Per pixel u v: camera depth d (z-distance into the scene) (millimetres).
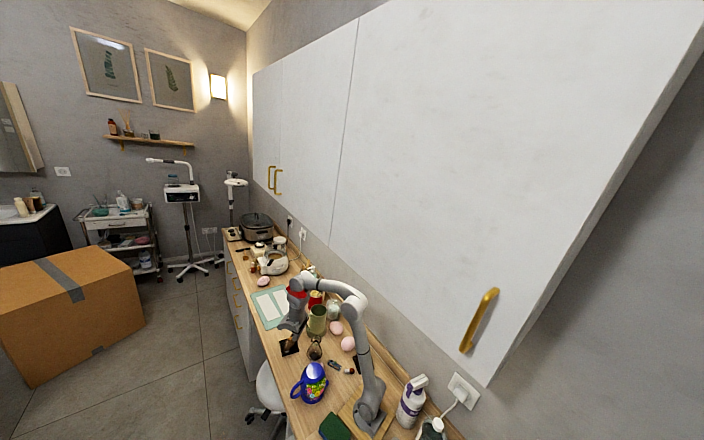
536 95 260
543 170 261
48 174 1915
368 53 476
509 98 281
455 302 368
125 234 2336
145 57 1989
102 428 1264
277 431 1296
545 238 266
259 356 1477
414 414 731
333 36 573
